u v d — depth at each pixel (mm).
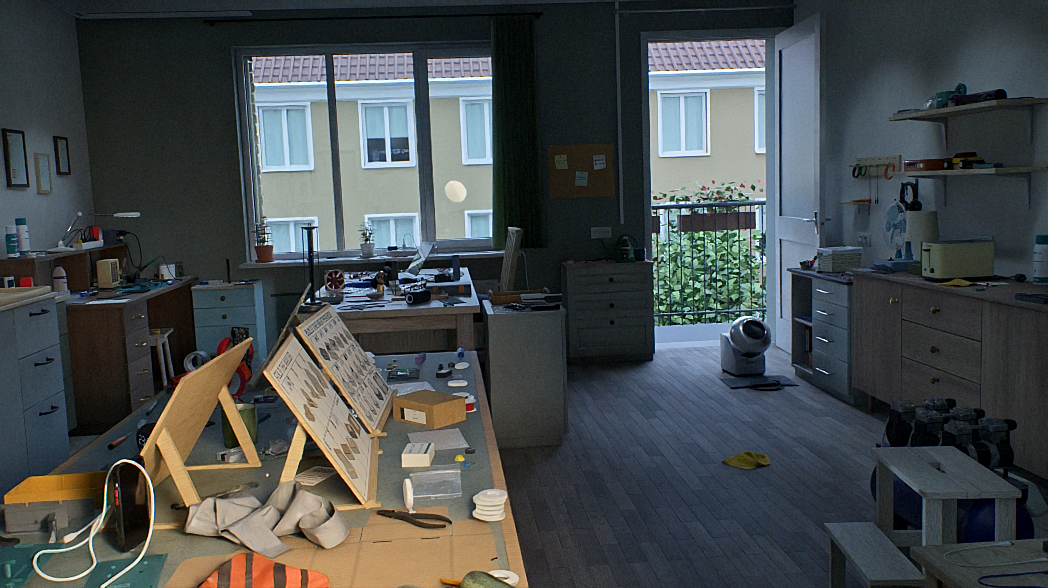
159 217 6762
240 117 6849
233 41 6666
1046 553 2215
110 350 5285
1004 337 3799
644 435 4872
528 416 4705
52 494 1805
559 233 7007
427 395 2417
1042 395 3579
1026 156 4306
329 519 1627
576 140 6939
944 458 2763
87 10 6552
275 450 2116
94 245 6102
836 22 6238
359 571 1460
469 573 1307
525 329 4653
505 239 6958
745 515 3675
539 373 4684
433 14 6755
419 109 6945
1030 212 4295
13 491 1830
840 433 4775
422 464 2004
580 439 4844
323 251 7028
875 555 2670
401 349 6875
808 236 6362
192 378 1678
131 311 5405
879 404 5332
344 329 2592
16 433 4102
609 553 3352
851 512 3668
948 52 4910
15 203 5502
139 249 6776
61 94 6253
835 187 6366
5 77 5462
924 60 5150
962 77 4791
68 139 6329
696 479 4133
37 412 4316
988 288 4098
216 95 6698
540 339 4665
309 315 4540
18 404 4133
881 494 2871
